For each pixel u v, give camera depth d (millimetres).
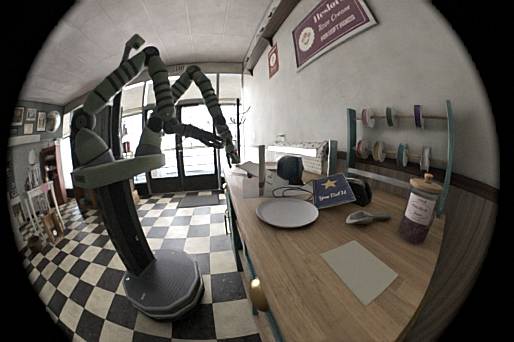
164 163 727
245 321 600
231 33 1696
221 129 704
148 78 2311
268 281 158
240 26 1519
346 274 143
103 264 718
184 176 3128
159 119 685
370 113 430
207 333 477
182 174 3106
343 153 669
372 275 123
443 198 144
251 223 313
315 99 840
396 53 220
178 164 3034
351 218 275
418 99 220
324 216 322
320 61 687
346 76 541
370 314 69
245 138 3141
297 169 599
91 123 262
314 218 296
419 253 108
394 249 152
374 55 330
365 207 335
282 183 621
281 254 211
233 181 678
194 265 835
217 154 3206
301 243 234
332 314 91
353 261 163
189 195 2978
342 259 174
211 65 2682
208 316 613
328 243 222
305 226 288
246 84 2684
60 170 1410
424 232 126
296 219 309
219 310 676
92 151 279
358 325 63
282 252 216
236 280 973
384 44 249
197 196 2905
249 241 250
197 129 538
